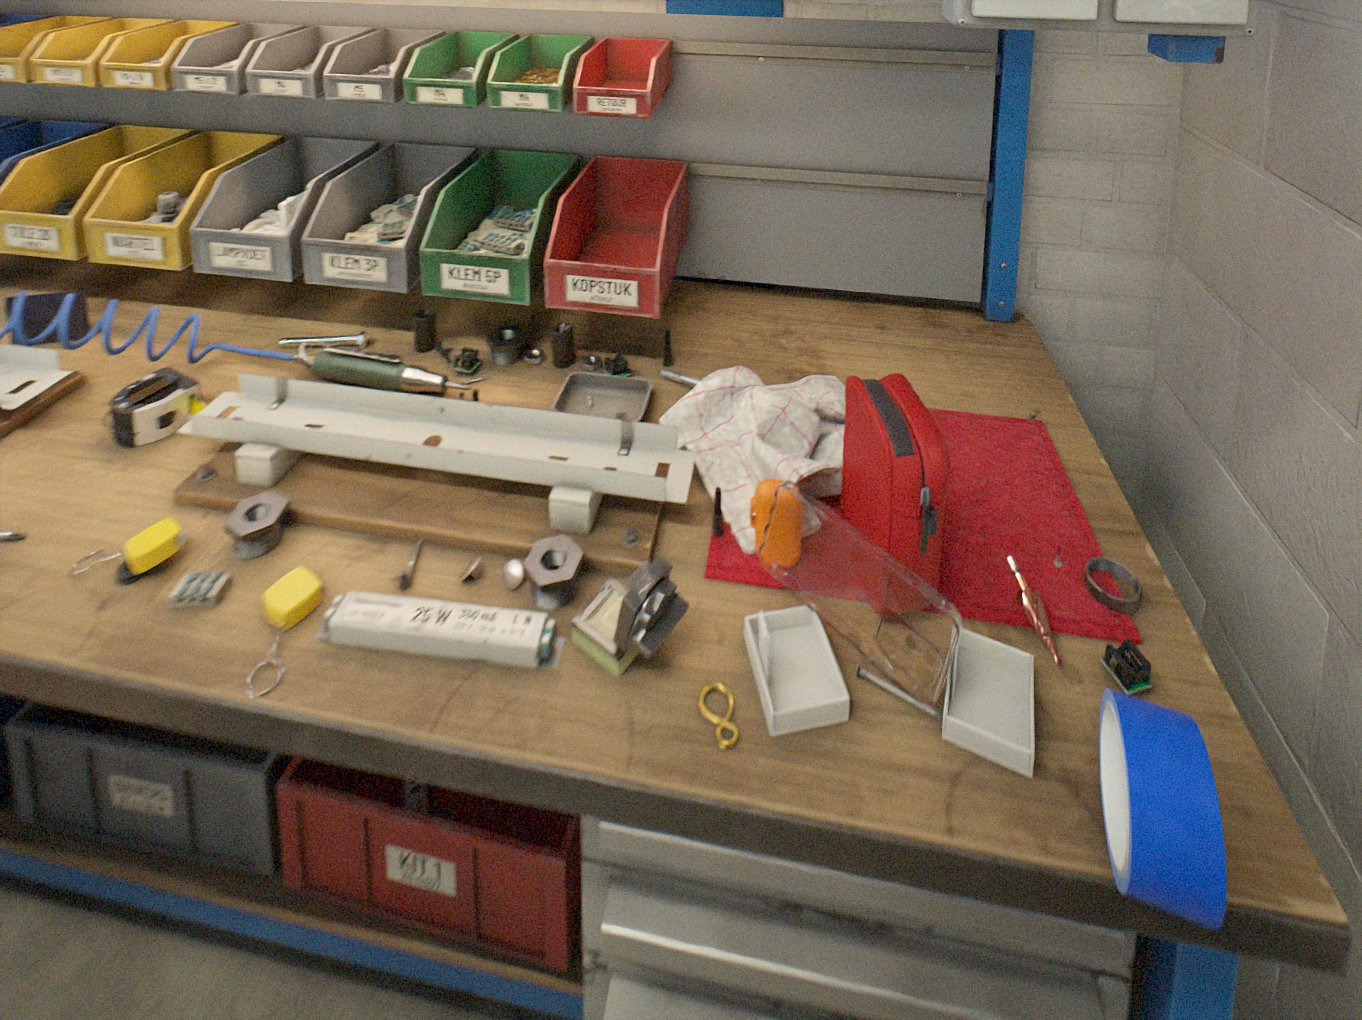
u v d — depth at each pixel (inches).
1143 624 25.45
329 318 43.46
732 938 23.15
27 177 44.99
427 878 37.45
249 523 27.77
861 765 21.24
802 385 37.30
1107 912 18.95
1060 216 45.20
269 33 48.30
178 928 43.43
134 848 40.87
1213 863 16.99
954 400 36.76
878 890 21.52
